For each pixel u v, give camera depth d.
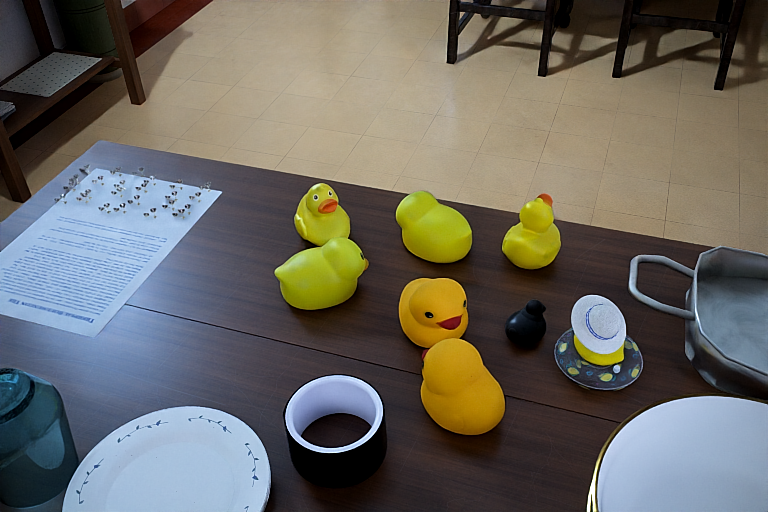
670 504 0.633
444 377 0.716
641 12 3.399
